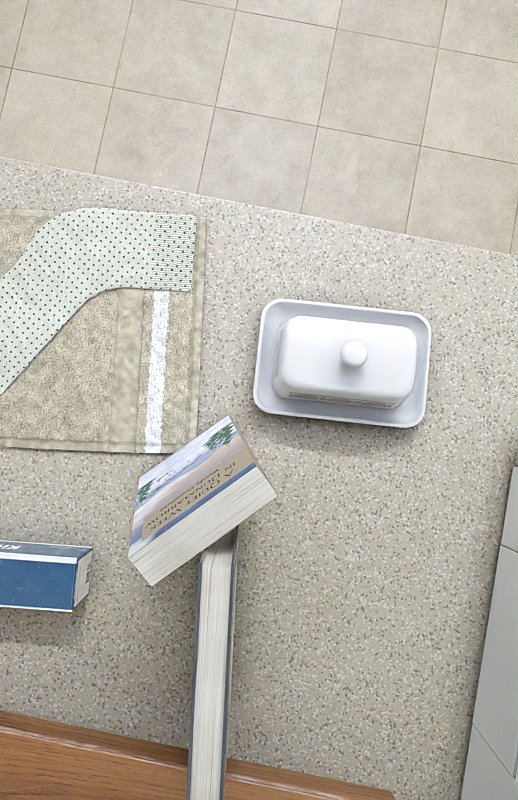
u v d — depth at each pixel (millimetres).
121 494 530
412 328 532
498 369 540
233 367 540
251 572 525
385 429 535
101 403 533
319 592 523
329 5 1535
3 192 554
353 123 1508
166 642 520
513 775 425
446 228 1485
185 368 536
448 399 538
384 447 534
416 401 524
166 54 1523
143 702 515
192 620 521
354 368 477
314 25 1530
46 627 521
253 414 537
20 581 477
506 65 1522
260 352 519
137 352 537
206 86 1516
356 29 1529
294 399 530
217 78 1518
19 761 441
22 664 518
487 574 525
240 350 541
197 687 331
